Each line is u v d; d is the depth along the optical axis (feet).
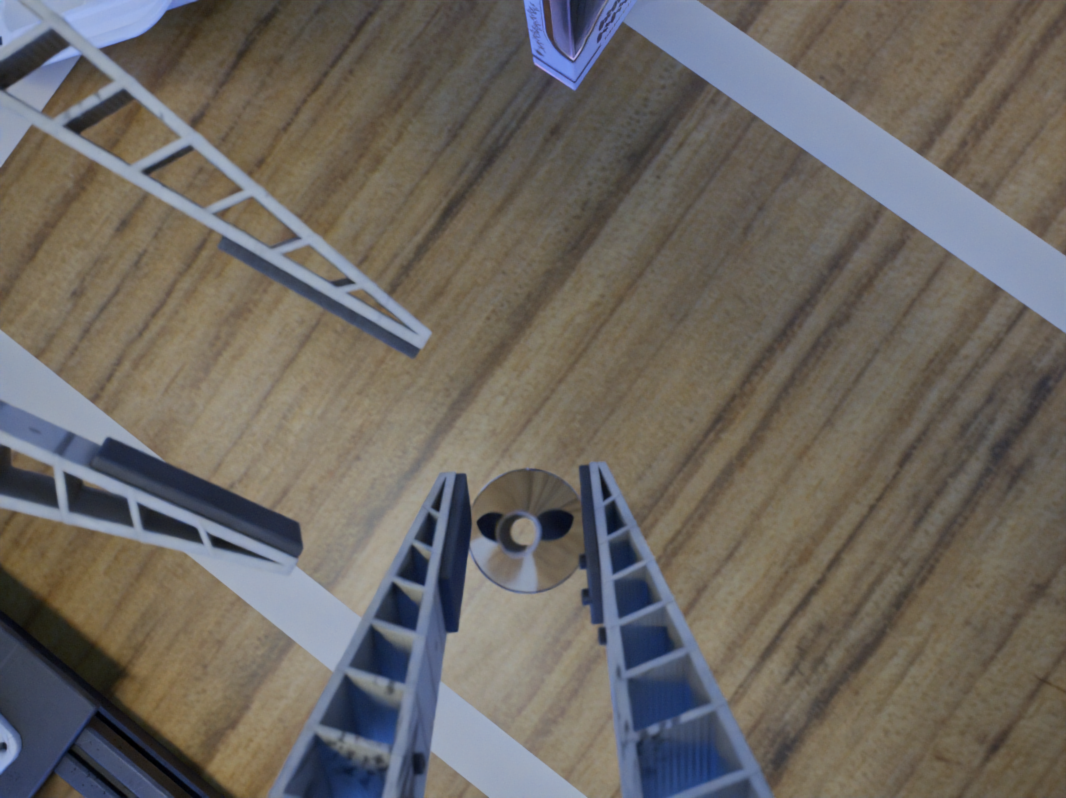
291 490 1.497
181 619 1.500
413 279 1.499
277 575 1.490
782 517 1.434
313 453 1.497
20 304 1.549
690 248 1.467
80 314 1.540
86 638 1.510
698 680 0.345
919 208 1.442
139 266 1.537
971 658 1.401
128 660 1.503
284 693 1.480
